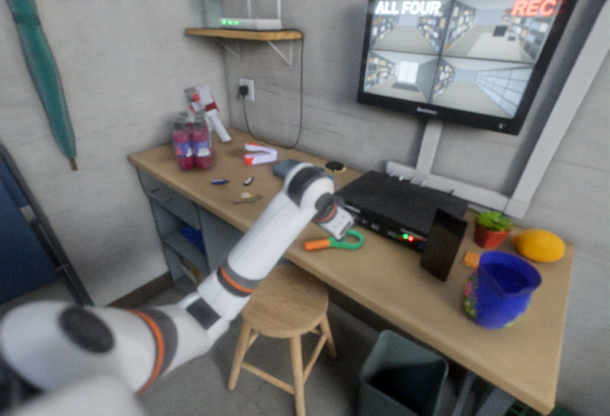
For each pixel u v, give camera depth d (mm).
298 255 713
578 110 676
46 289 1153
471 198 881
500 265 560
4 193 897
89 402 133
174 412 1100
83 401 133
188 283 1563
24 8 809
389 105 875
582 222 752
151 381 324
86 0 938
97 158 1121
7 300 948
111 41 1023
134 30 1061
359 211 797
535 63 634
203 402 1131
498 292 488
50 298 1176
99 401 134
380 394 890
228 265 514
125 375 293
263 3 1101
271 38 945
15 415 129
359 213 800
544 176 764
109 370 225
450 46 719
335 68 1020
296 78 1141
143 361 294
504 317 505
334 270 674
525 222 834
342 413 1112
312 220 563
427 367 1040
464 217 867
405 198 843
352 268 680
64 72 960
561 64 665
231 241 1212
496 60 673
